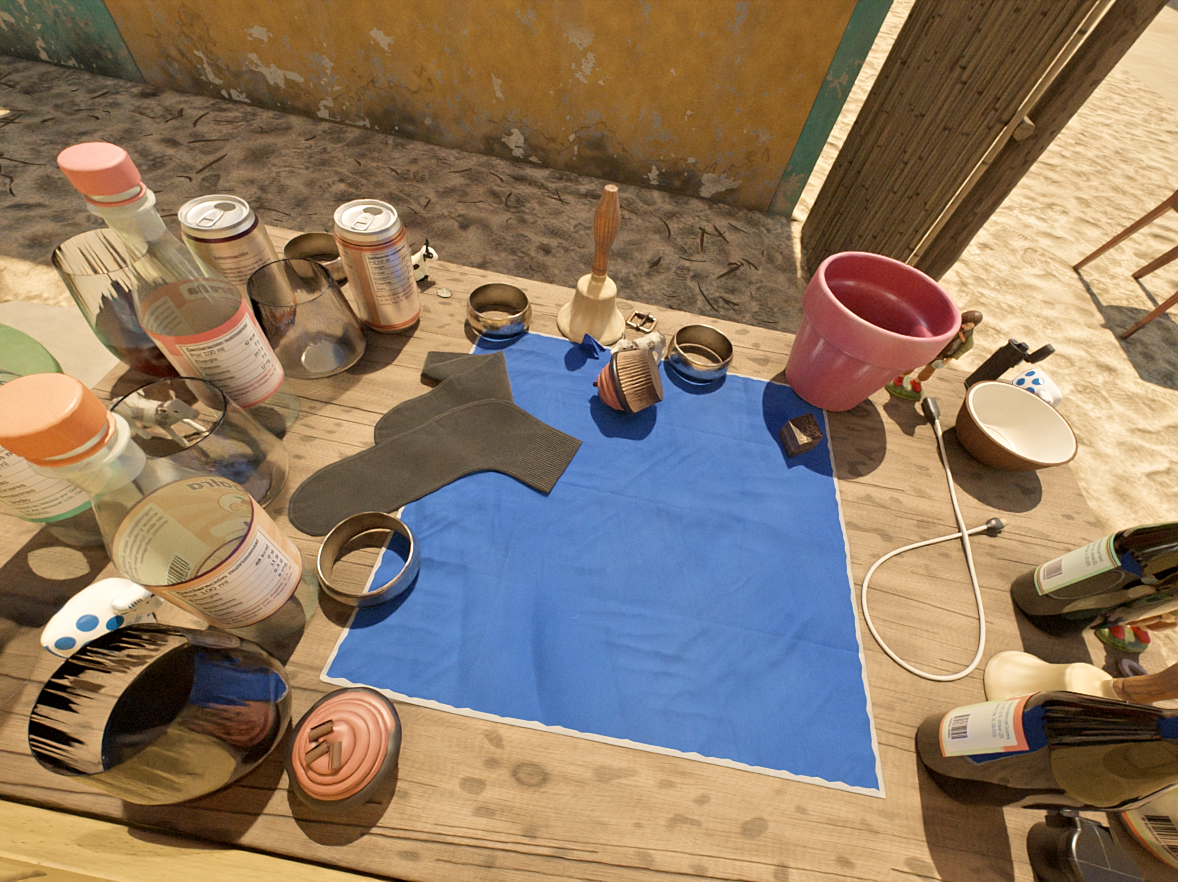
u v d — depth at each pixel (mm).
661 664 376
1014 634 425
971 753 317
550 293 614
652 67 1995
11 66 2351
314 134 2311
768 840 322
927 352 447
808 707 370
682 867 308
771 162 2198
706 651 385
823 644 399
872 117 1818
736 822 325
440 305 578
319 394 484
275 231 620
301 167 2138
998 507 503
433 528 417
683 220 2267
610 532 433
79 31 2249
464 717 341
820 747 356
